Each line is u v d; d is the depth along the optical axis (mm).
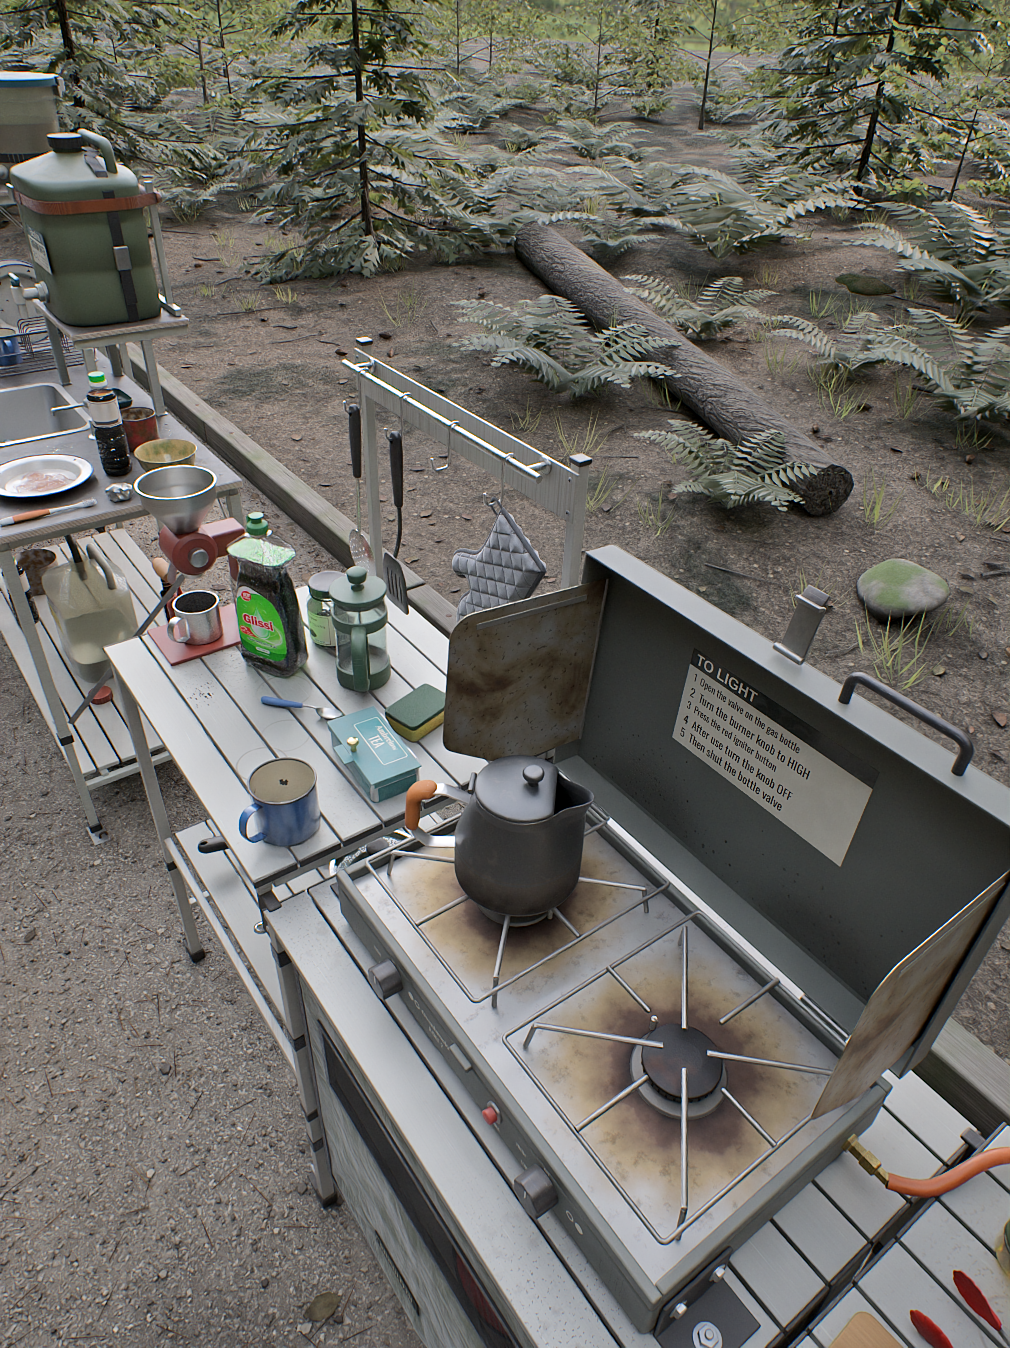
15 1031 1887
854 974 984
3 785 2450
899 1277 821
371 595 1388
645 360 4870
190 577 1492
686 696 1077
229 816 1244
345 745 1307
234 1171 1680
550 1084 919
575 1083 921
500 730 1156
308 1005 1202
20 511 1902
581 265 5856
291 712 1435
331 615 1417
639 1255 797
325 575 1535
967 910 729
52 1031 1889
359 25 6168
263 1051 1870
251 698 1450
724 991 1013
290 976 1241
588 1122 846
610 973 978
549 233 6444
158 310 2260
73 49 6511
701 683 1051
